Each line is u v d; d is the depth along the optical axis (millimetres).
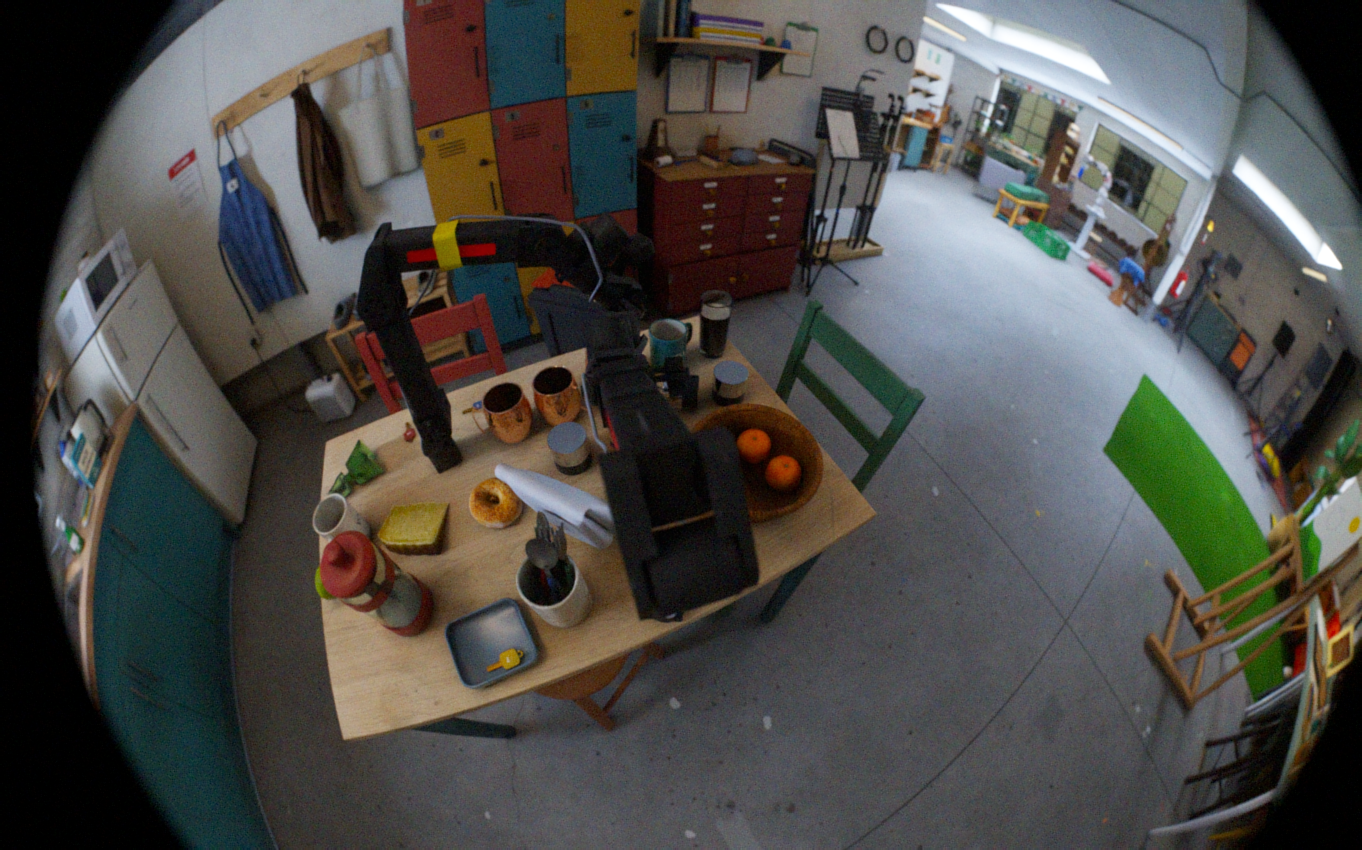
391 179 1343
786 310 2438
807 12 1623
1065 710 990
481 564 596
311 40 634
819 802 882
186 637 481
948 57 4787
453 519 640
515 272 1717
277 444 1460
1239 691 670
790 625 1268
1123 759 763
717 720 1053
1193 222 2383
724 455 261
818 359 2161
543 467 732
